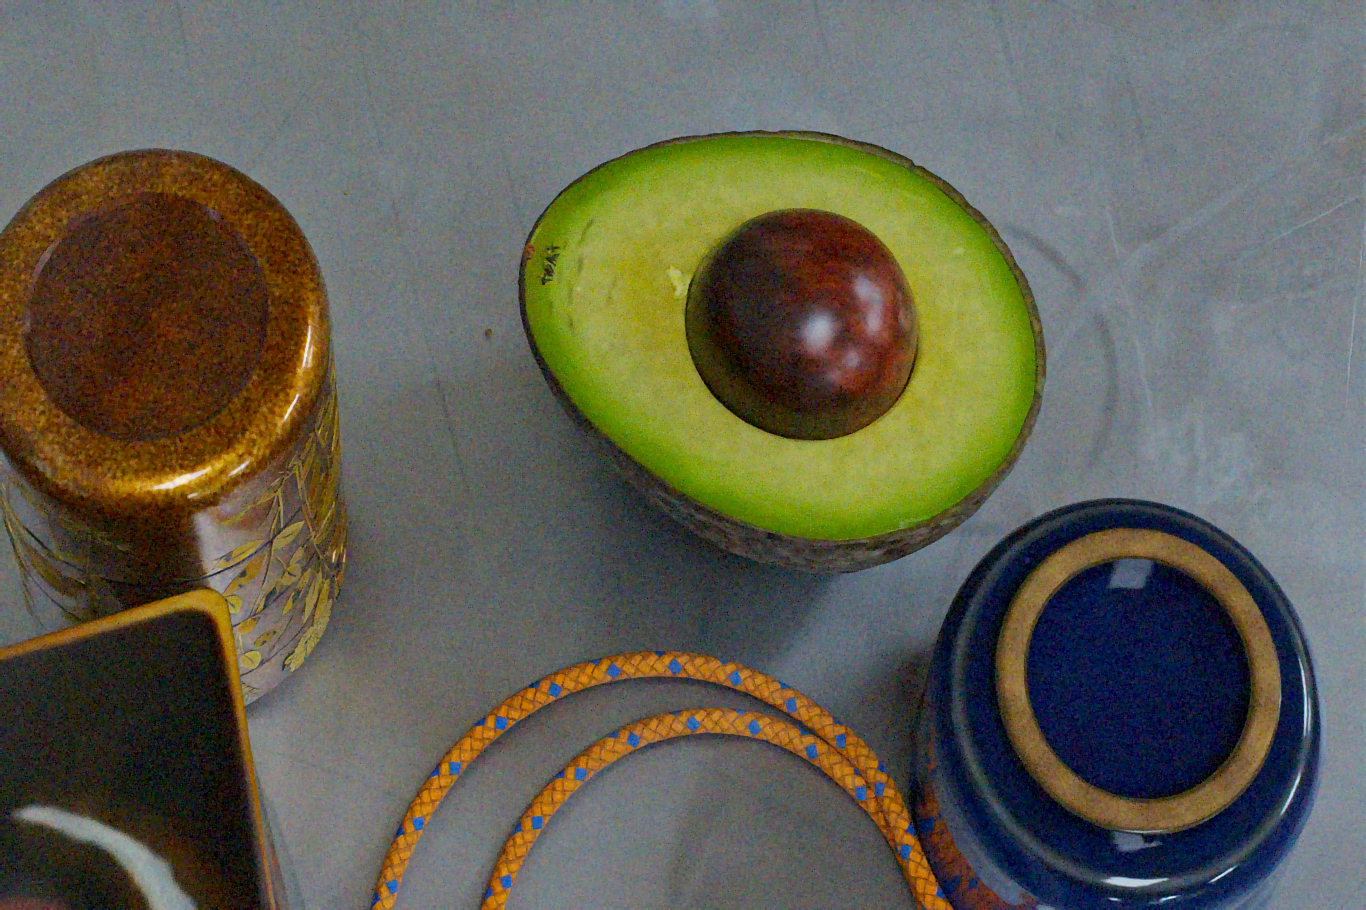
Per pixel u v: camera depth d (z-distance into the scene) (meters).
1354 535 0.678
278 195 0.698
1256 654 0.612
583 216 0.649
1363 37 0.722
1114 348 0.691
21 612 0.662
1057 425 0.685
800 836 0.650
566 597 0.667
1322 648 0.668
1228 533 0.677
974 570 0.629
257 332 0.591
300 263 0.596
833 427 0.630
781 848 0.649
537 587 0.668
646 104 0.709
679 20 0.717
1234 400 0.688
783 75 0.713
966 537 0.675
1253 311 0.696
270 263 0.595
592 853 0.647
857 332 0.623
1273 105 0.714
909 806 0.653
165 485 0.579
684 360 0.638
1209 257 0.700
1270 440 0.685
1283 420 0.687
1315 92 0.716
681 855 0.648
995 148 0.708
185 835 0.547
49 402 0.583
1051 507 0.678
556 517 0.673
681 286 0.642
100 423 0.583
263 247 0.597
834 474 0.630
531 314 0.640
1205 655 0.619
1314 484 0.681
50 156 0.700
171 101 0.706
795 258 0.624
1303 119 0.713
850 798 0.653
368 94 0.708
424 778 0.652
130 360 0.588
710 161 0.654
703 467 0.630
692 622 0.666
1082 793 0.601
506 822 0.649
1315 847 0.652
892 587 0.670
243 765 0.553
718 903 0.644
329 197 0.699
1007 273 0.647
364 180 0.700
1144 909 0.604
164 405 0.585
